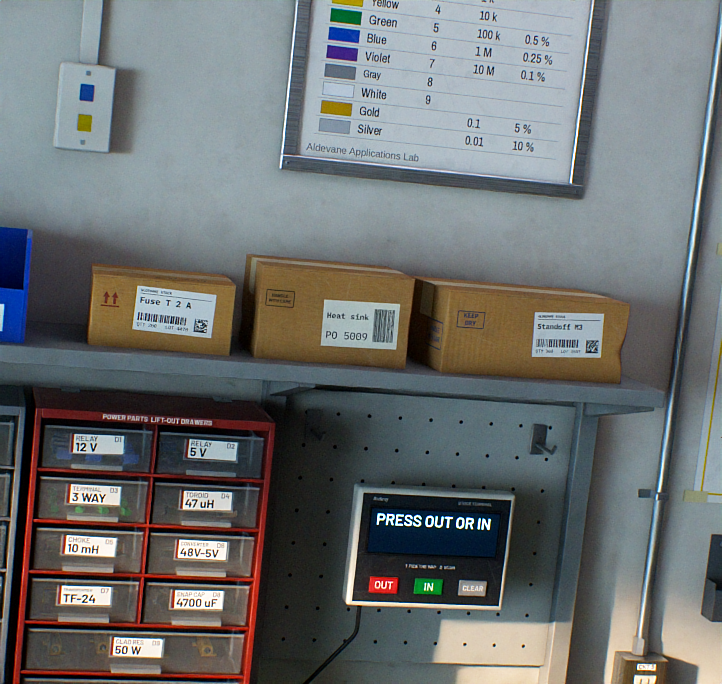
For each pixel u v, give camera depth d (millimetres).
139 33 2135
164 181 2172
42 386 2175
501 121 2263
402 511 2176
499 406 2298
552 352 2102
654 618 2439
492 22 2238
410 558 2189
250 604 2073
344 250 2243
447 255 2278
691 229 2341
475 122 2254
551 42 2262
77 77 2088
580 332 2109
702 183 2328
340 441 2252
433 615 2323
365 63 2206
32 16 2100
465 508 2197
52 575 2110
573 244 2319
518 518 2331
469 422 2292
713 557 2443
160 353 1965
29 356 1907
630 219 2334
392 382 2015
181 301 1988
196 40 2153
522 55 2255
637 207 2333
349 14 2191
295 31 2170
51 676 2172
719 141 2347
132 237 2173
